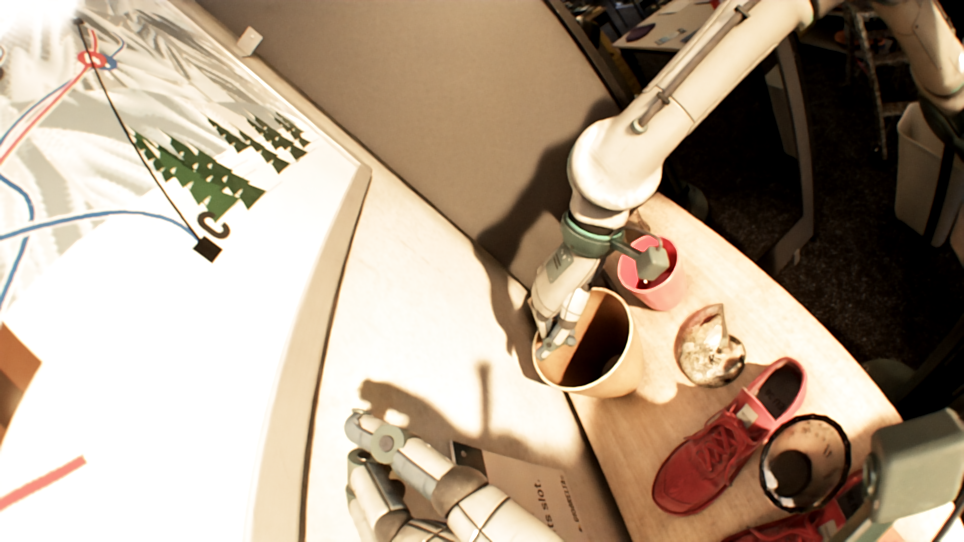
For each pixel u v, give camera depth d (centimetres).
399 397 27.0
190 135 21.8
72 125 9.9
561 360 50.1
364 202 47.5
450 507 9.7
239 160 26.6
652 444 41.3
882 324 71.8
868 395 22.3
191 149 21.2
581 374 51.3
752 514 26.0
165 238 15.4
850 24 71.0
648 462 40.1
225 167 24.2
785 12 12.8
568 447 45.2
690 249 55.1
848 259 94.5
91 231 10.3
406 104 57.4
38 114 6.7
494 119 62.5
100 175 11.8
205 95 26.5
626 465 42.0
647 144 23.4
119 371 9.0
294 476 13.2
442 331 41.0
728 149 74.1
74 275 8.5
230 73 33.7
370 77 53.1
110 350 9.1
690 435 38.3
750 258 101.8
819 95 134.9
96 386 7.5
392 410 25.3
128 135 15.1
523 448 36.2
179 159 19.5
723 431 29.8
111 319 9.8
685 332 46.2
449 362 37.3
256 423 14.3
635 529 34.9
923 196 55.5
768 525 22.7
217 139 25.1
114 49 15.0
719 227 89.2
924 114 14.5
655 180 25.7
